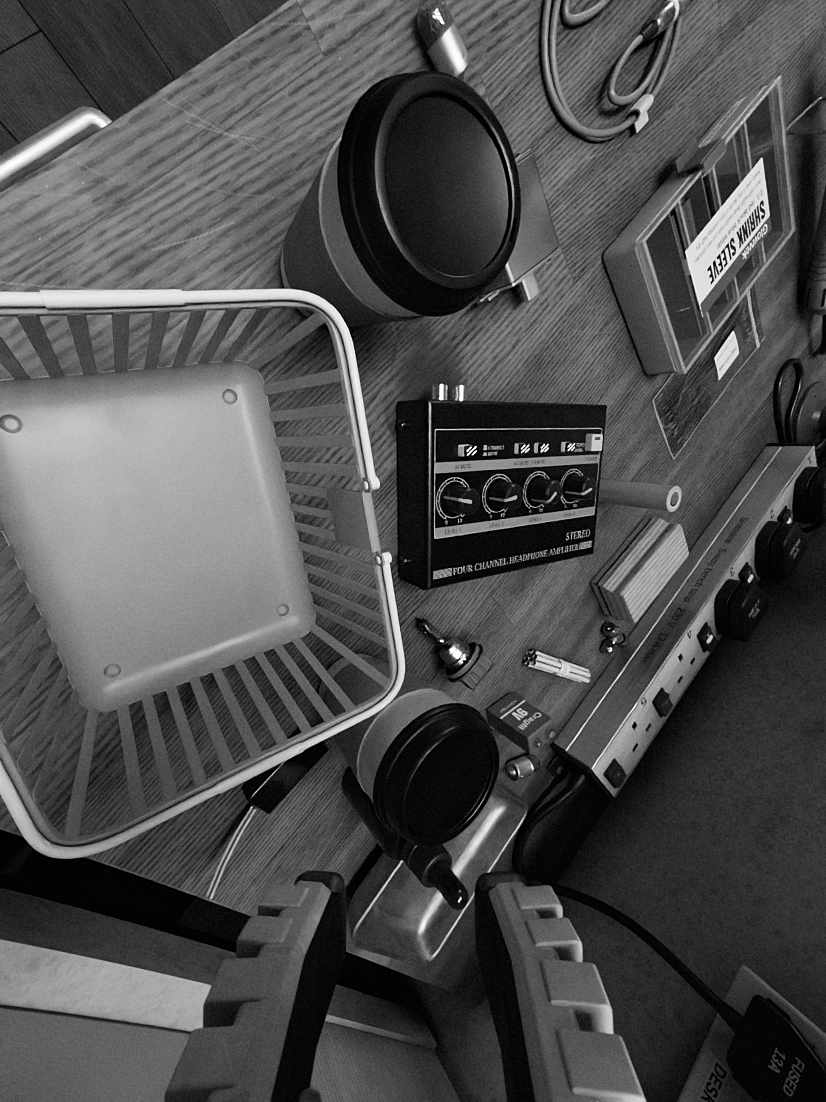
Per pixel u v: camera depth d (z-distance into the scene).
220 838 0.278
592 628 0.430
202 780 0.183
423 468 0.263
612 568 0.408
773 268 0.457
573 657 0.424
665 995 0.405
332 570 0.279
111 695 0.225
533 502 0.309
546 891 0.122
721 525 0.489
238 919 0.681
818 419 0.550
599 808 0.507
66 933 0.255
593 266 0.337
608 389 0.373
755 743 0.484
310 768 0.285
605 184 0.326
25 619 0.206
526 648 0.387
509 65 0.271
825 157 0.458
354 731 0.233
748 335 0.451
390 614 0.207
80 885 0.476
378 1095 0.337
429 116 0.147
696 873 0.443
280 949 0.107
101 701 0.222
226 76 0.204
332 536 0.221
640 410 0.399
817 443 0.553
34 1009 0.245
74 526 0.206
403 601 0.311
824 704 0.476
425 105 0.145
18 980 0.238
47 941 0.244
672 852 0.462
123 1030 0.270
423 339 0.278
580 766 0.405
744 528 0.473
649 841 0.477
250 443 0.236
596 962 0.441
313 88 0.222
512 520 0.303
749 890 0.418
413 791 0.200
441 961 0.416
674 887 0.445
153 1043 0.282
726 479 0.499
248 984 0.098
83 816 0.236
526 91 0.280
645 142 0.337
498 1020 0.106
